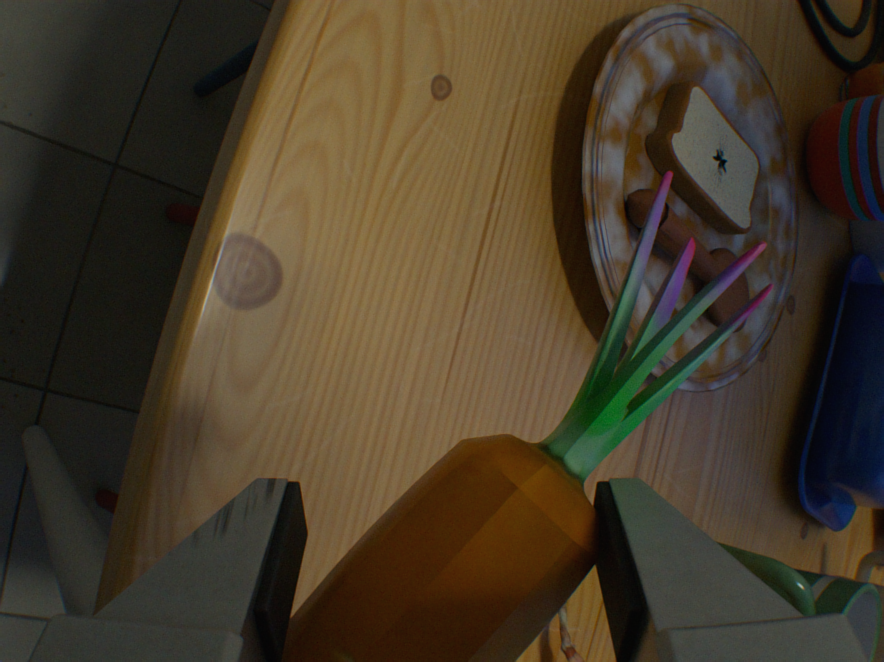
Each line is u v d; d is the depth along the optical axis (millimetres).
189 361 196
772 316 368
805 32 424
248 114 206
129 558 187
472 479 100
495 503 96
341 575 102
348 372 228
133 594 86
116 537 195
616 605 95
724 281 107
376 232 232
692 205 329
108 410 851
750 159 344
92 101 815
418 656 91
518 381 275
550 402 286
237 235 203
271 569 94
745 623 80
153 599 85
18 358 779
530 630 99
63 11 779
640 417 110
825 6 433
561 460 106
